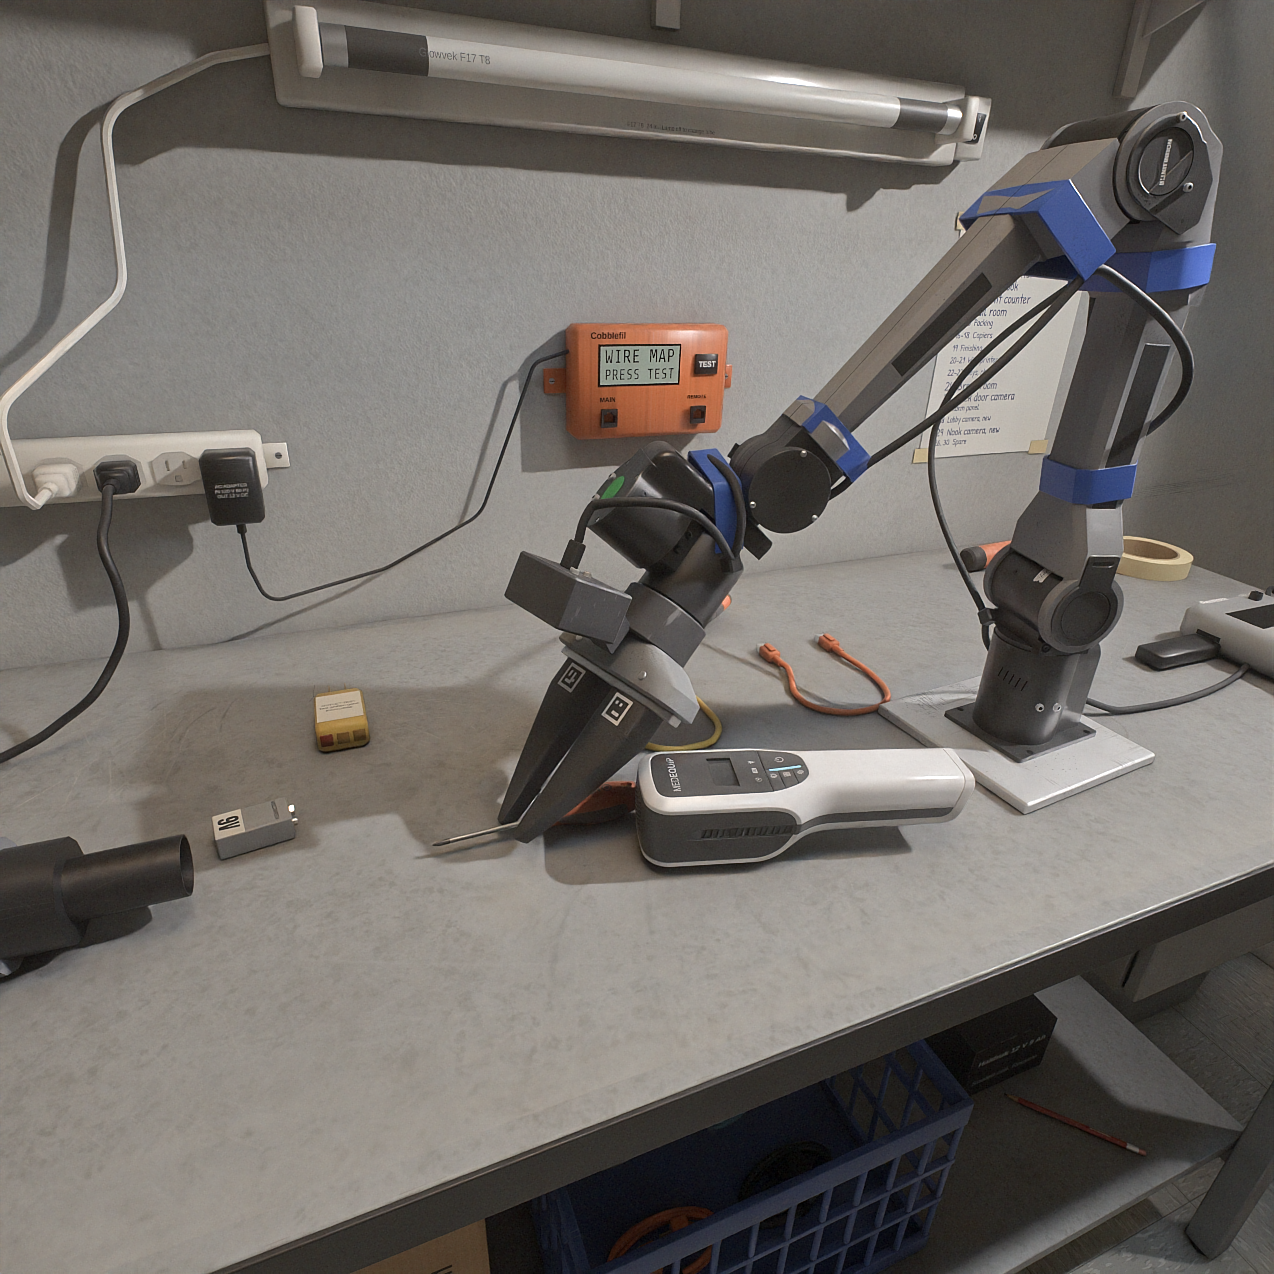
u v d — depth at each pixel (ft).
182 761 1.943
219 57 1.902
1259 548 4.576
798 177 2.628
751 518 1.821
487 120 2.143
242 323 2.196
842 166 2.671
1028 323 3.245
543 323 2.508
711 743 2.072
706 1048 1.287
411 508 2.591
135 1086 1.198
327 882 1.592
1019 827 1.821
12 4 1.775
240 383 2.255
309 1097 1.192
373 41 1.873
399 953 1.439
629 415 2.630
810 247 2.747
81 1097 1.180
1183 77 3.045
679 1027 1.320
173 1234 1.022
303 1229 1.032
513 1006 1.346
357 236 2.216
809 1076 1.333
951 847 1.750
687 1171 3.261
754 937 1.500
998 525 3.673
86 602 2.337
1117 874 1.690
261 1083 1.209
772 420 2.976
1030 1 2.684
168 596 2.417
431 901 1.556
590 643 1.760
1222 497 4.240
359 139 2.125
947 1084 2.758
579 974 1.410
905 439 1.609
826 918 1.550
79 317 2.053
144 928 1.471
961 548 3.594
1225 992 5.055
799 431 1.606
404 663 2.434
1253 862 1.739
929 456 2.302
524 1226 3.075
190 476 2.212
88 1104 1.171
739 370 2.838
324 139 2.095
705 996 1.377
